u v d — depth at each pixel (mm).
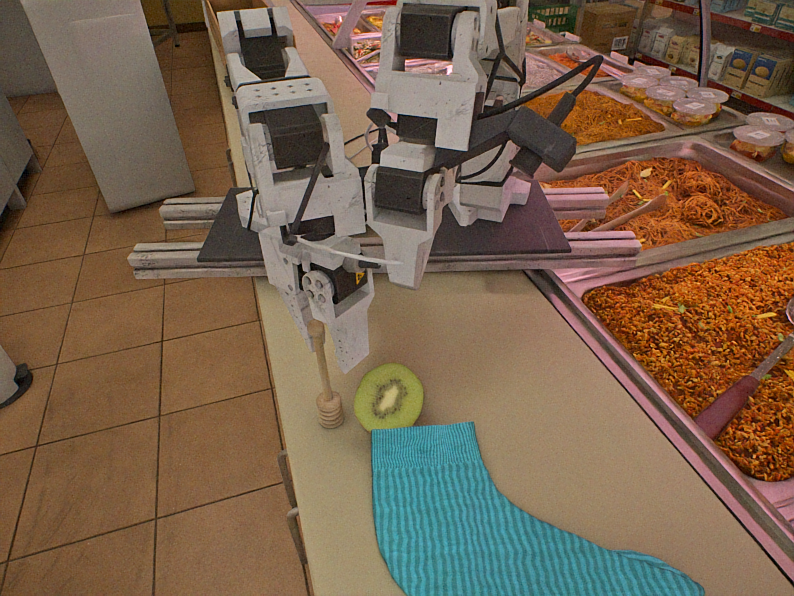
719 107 1141
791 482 464
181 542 1179
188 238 2157
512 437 413
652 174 1008
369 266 308
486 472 383
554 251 550
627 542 347
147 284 1921
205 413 1458
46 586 1113
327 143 294
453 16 276
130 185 2240
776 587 324
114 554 1162
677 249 745
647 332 601
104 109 2033
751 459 478
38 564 1149
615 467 390
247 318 1763
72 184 2555
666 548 344
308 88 308
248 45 382
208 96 3508
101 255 2074
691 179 923
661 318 609
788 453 485
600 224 862
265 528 1200
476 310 531
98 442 1392
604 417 426
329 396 408
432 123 296
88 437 1405
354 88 1071
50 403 1498
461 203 566
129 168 2200
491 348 489
